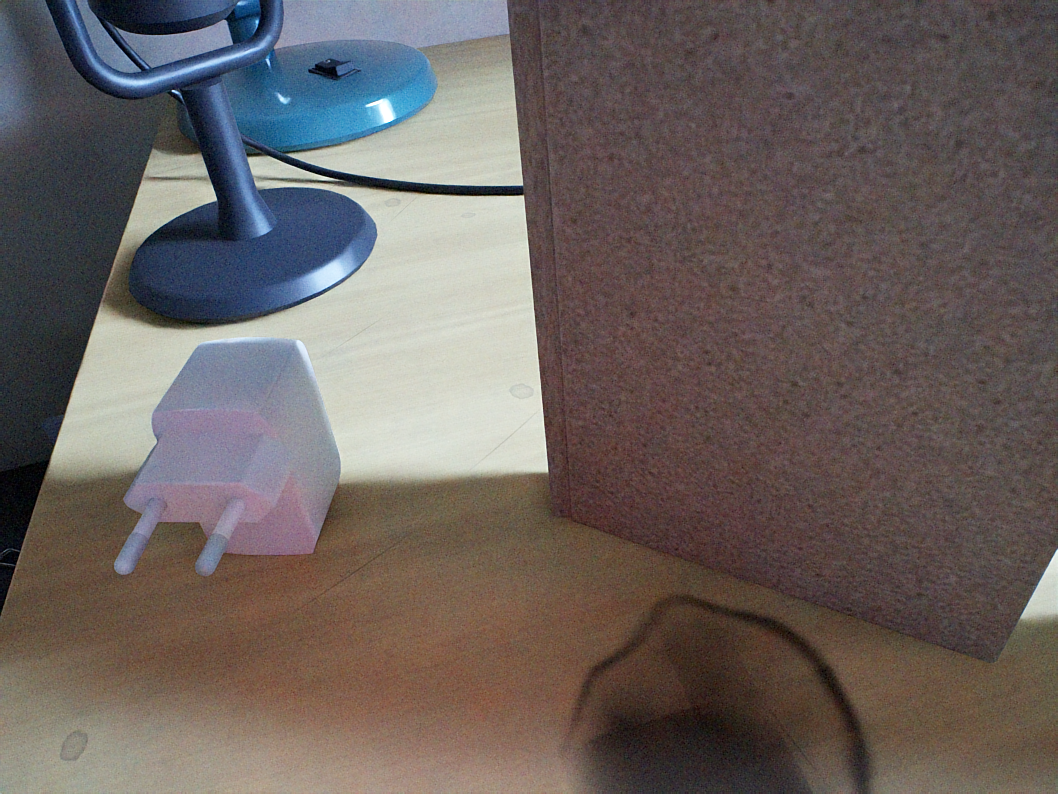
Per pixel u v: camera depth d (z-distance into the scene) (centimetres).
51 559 21.1
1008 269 11.8
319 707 17.2
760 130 12.3
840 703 16.3
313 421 19.9
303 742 16.6
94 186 57.9
